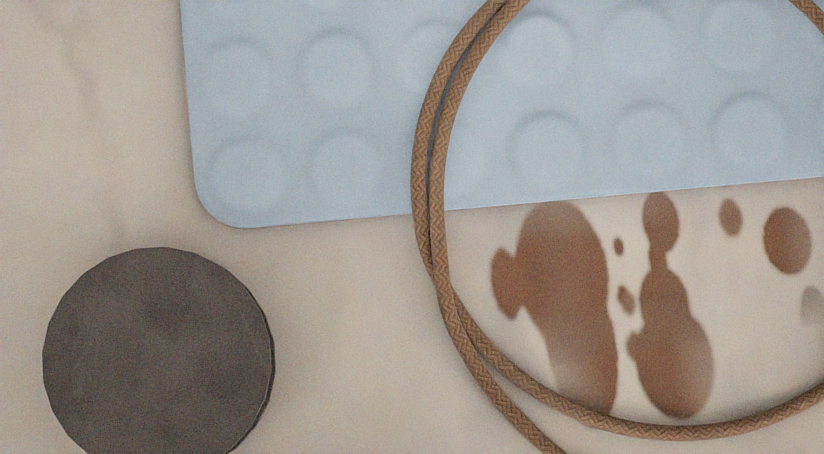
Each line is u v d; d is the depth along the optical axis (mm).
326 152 636
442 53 637
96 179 642
